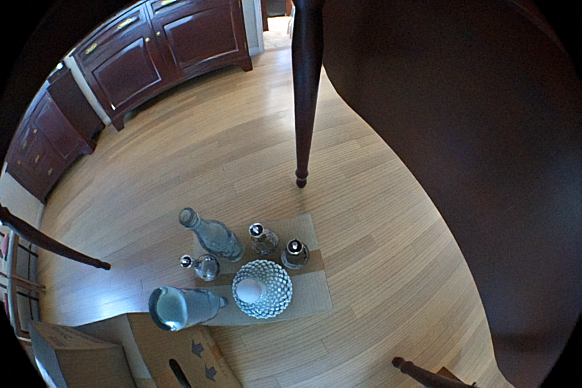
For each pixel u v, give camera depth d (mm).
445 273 484
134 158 774
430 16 91
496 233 126
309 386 338
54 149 503
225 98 980
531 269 64
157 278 489
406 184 668
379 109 269
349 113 882
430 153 209
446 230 565
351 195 645
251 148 758
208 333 400
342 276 512
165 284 483
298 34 210
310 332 432
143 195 654
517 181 86
